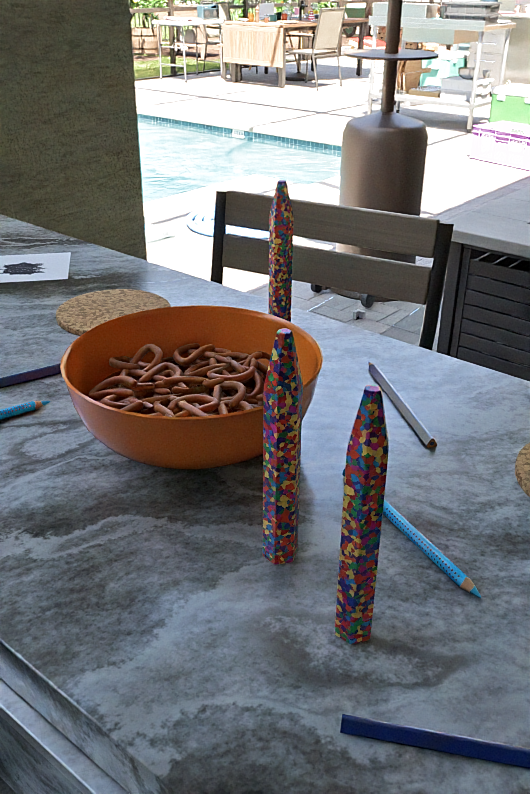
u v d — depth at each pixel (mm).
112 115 1234
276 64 9895
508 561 406
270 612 373
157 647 353
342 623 353
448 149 6701
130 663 345
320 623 367
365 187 3419
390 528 430
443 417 537
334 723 318
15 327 667
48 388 571
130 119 1263
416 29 7406
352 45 13623
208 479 470
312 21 10338
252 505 447
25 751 413
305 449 500
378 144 3315
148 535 423
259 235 4416
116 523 432
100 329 520
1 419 531
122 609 374
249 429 430
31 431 518
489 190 5459
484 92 7448
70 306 693
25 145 1134
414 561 406
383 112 3400
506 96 7185
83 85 1177
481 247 2450
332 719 320
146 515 439
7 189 1135
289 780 296
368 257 1175
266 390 359
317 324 677
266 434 371
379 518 324
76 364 494
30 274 782
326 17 9629
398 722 319
